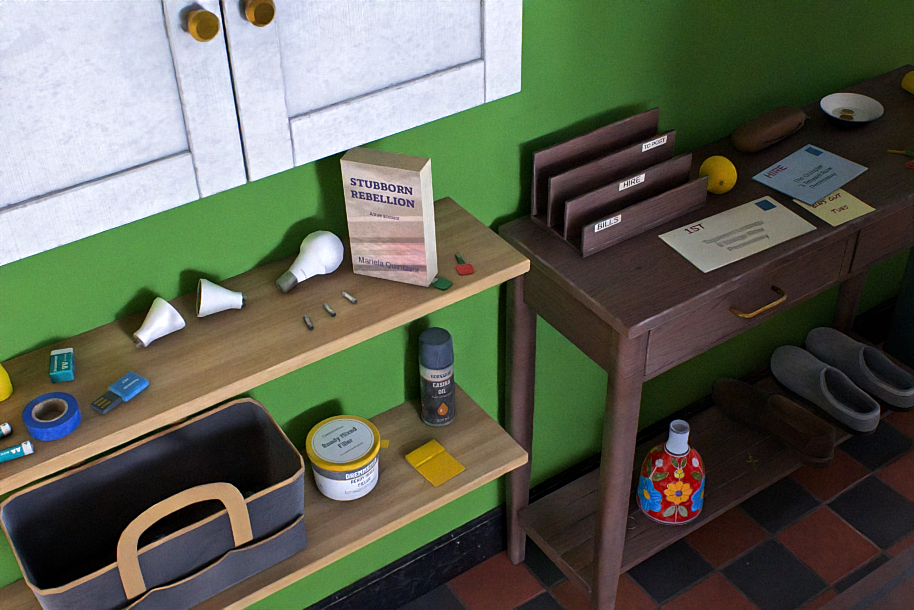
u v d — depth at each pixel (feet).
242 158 3.906
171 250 4.739
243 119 3.826
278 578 5.159
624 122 5.717
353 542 5.321
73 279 4.543
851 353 7.639
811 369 7.512
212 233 4.814
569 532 6.735
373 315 4.744
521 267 5.037
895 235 6.064
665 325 5.243
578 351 6.773
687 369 7.591
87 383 4.434
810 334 7.966
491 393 6.497
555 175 5.438
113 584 4.623
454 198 5.526
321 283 4.933
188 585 4.851
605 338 5.336
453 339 6.063
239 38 3.661
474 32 4.236
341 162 4.643
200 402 4.364
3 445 4.166
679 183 5.792
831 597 6.991
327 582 6.530
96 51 3.438
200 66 3.633
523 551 7.212
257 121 3.861
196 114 3.714
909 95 6.707
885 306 8.702
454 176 5.450
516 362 6.158
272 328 4.687
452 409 5.915
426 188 4.634
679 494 6.614
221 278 4.964
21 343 4.558
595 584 6.329
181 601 4.898
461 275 4.959
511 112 5.448
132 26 3.462
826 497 7.650
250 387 4.473
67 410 4.219
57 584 5.133
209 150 3.812
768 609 6.929
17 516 4.901
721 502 6.901
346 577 6.610
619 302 5.155
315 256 4.862
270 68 3.784
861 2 6.593
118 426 4.234
